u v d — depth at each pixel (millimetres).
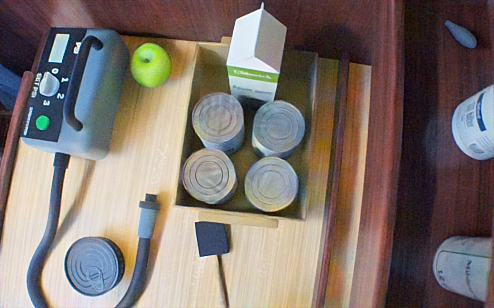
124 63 616
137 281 570
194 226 608
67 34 555
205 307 585
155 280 593
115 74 586
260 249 602
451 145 387
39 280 590
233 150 603
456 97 397
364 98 646
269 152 534
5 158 606
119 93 617
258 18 431
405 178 381
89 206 614
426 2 418
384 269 316
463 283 302
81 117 533
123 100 646
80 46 503
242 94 560
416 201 376
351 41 590
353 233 606
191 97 567
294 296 588
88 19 624
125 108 644
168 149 631
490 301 152
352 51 624
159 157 628
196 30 631
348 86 650
